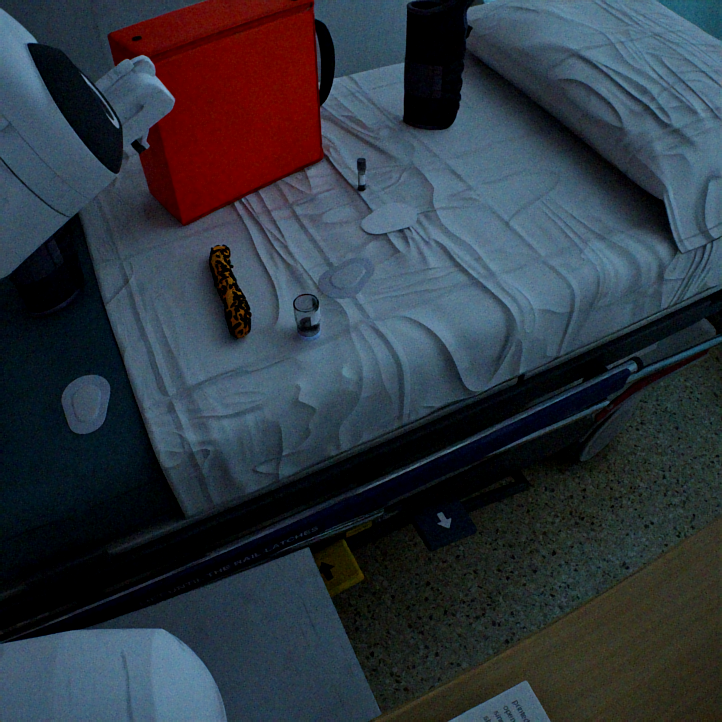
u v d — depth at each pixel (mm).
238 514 767
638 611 404
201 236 865
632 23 1034
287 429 703
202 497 726
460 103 1077
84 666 267
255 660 623
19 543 640
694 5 1285
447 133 1015
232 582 675
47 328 769
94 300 796
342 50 1975
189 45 710
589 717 363
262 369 716
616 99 904
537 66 997
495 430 821
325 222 876
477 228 862
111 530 698
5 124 367
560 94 962
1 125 366
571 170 948
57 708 249
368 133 1018
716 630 391
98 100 411
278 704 595
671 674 375
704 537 434
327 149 991
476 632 1156
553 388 918
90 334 760
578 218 874
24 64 373
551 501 1321
